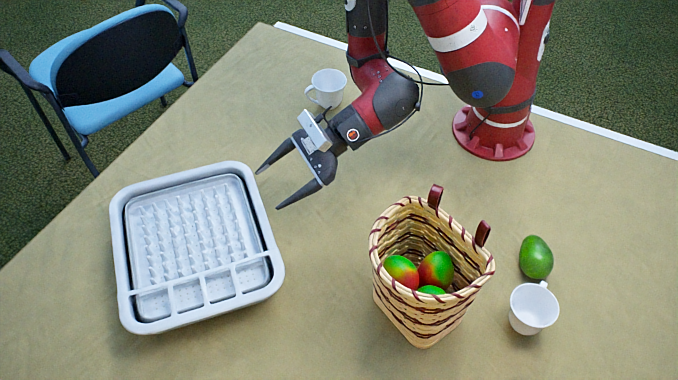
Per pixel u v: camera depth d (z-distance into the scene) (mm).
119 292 1033
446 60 982
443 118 1433
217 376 1009
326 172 1068
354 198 1267
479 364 1028
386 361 1030
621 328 1076
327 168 1070
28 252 1169
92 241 1188
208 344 1047
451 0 892
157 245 1136
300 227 1216
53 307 1091
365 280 1136
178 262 1083
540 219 1236
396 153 1355
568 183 1301
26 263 1152
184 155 1344
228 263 1110
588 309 1100
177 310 1046
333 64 1564
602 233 1214
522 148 1350
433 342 1041
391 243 1047
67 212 1235
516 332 1068
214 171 1228
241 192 1220
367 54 1141
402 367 1023
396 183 1296
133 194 1194
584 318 1088
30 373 1009
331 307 1097
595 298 1115
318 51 1600
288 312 1089
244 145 1367
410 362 1029
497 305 1103
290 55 1587
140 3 2064
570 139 1391
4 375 1006
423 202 979
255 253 1127
